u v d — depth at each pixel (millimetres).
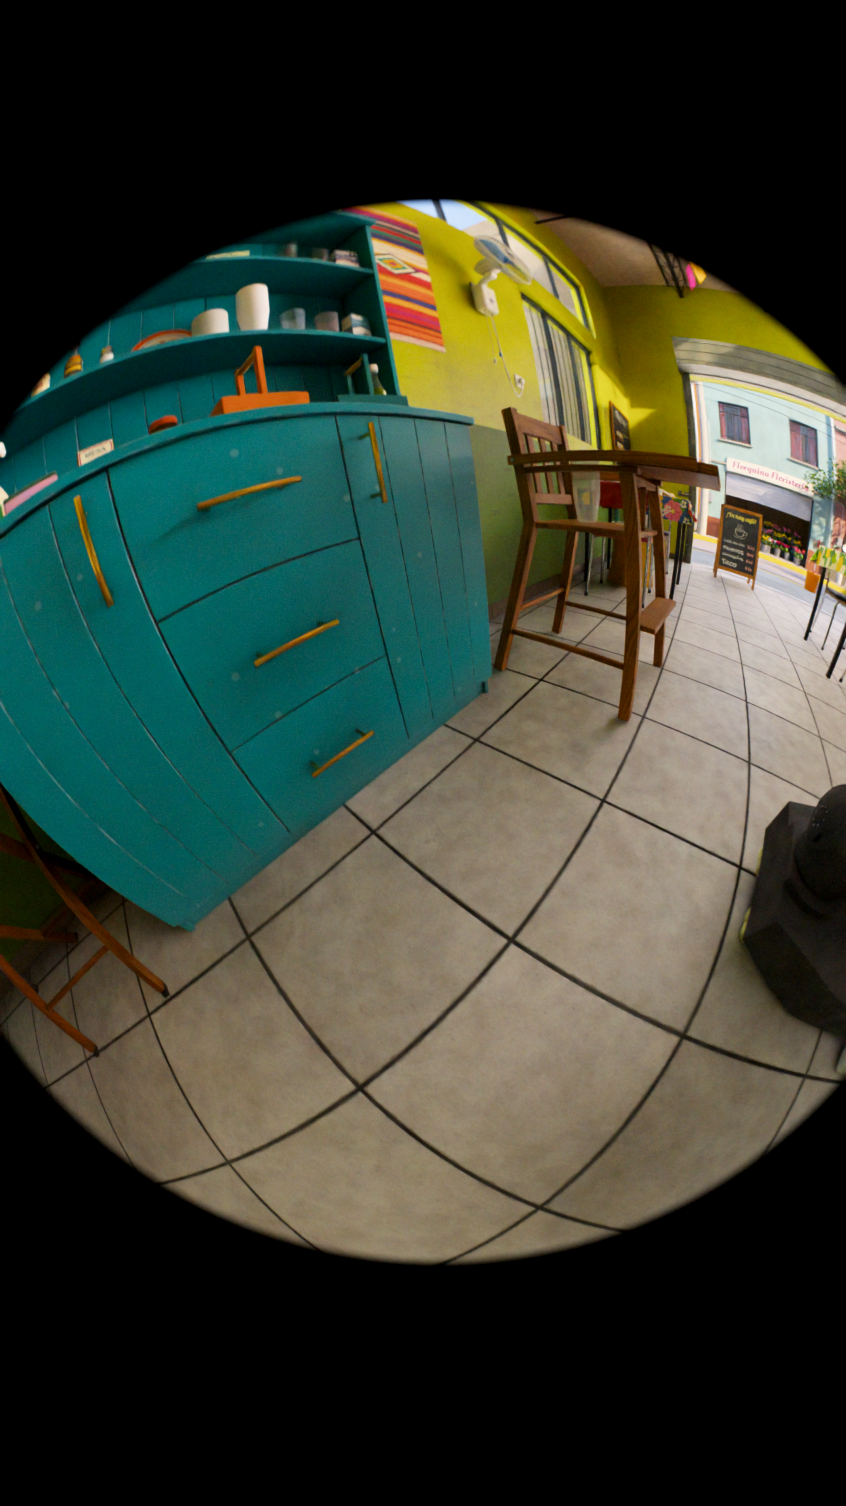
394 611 657
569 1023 352
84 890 417
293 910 578
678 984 343
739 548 2053
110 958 404
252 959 483
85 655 247
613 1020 334
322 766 620
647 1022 310
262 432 295
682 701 927
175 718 394
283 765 590
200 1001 387
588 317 990
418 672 786
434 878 617
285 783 607
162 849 421
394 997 432
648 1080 223
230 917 559
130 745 341
